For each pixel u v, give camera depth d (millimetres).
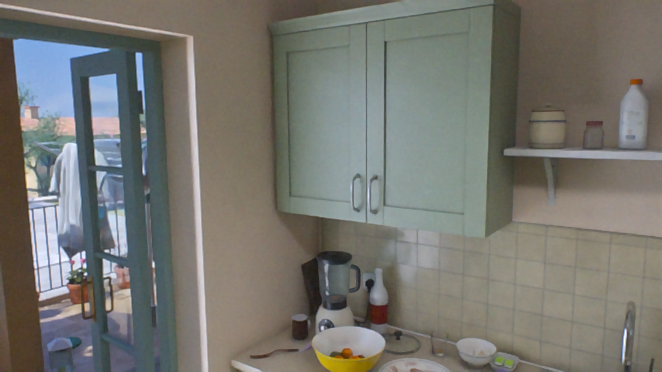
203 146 1733
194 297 1821
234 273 1904
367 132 1753
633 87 1482
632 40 1539
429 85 1606
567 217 1708
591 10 1594
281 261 2135
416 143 1657
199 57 1691
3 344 3199
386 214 1748
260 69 1943
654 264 1566
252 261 1983
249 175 1934
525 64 1729
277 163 2019
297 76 1916
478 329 1935
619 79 1571
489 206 1562
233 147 1852
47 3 1273
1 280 3095
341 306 1988
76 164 4015
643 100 1462
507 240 1828
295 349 1957
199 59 1691
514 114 1732
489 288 1890
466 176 1561
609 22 1569
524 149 1574
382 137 1720
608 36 1575
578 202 1682
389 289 2151
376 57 1697
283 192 2018
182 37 1685
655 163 1542
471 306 1941
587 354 1713
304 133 1929
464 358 1791
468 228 1578
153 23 1534
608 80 1589
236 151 1867
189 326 1859
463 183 1578
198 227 1760
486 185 1528
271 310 2103
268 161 2020
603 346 1681
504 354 1867
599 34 1589
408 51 1635
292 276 2207
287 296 2187
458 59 1540
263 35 1944
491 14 1459
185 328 1875
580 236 1682
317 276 2290
